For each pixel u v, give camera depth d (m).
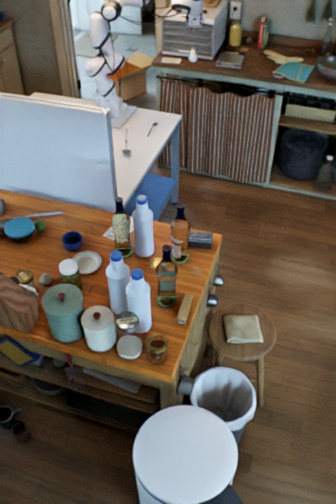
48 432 2.342
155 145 2.864
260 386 2.335
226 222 3.443
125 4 2.634
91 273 2.047
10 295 1.746
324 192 3.607
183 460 1.555
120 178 2.633
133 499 2.113
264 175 3.651
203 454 1.569
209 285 2.153
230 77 3.220
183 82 3.520
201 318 2.133
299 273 3.093
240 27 3.377
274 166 3.843
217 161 3.665
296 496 2.112
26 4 3.880
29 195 2.425
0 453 2.258
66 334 1.756
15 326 1.820
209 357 2.655
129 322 1.651
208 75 3.259
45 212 2.330
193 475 1.520
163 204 3.234
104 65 2.819
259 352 2.158
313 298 2.945
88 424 2.375
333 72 2.988
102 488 2.148
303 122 3.345
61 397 2.350
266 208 3.552
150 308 1.914
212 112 3.356
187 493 1.482
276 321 2.825
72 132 2.148
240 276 3.078
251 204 3.585
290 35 3.432
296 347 2.694
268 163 3.573
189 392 1.875
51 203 2.378
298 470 2.199
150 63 4.724
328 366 2.603
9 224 2.174
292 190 3.681
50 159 2.302
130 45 5.742
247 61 3.269
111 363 1.764
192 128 3.498
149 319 1.808
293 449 2.274
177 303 1.931
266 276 3.077
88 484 2.161
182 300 1.884
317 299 2.939
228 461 1.556
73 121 2.104
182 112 3.489
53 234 2.219
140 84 4.751
